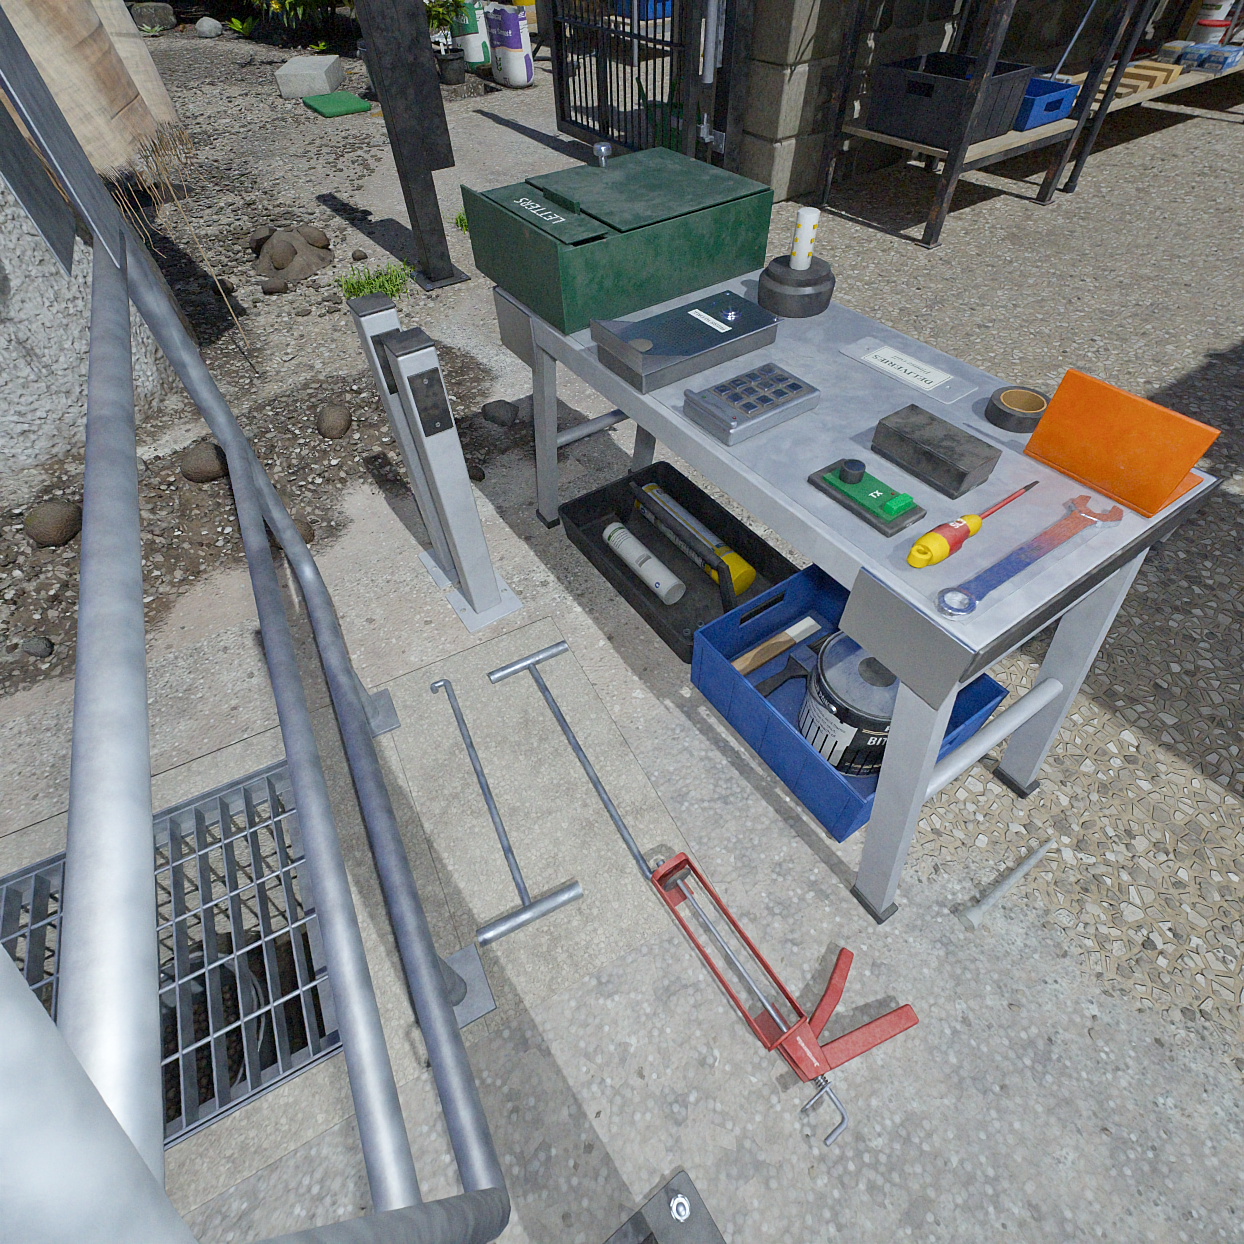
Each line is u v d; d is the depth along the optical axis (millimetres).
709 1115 690
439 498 956
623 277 786
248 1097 719
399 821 914
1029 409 650
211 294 2112
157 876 985
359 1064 388
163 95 1328
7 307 1290
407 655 1108
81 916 208
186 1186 667
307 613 1179
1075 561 519
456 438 899
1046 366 1652
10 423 1367
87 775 241
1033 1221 631
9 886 881
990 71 1826
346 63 4560
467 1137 556
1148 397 1545
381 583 1223
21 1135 143
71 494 1356
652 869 859
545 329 820
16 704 1068
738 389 659
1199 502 579
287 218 2547
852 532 546
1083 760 942
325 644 919
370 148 3163
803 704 945
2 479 1412
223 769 977
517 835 895
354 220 2516
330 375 1734
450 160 1912
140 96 1265
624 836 878
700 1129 682
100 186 596
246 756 990
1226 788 908
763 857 864
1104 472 557
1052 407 568
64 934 208
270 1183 666
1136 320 1791
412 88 1749
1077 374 540
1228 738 955
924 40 2405
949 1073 707
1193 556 1201
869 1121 683
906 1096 695
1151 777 922
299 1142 687
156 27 5573
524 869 864
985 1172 654
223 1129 696
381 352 895
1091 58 2748
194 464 1283
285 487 1348
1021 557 511
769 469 606
